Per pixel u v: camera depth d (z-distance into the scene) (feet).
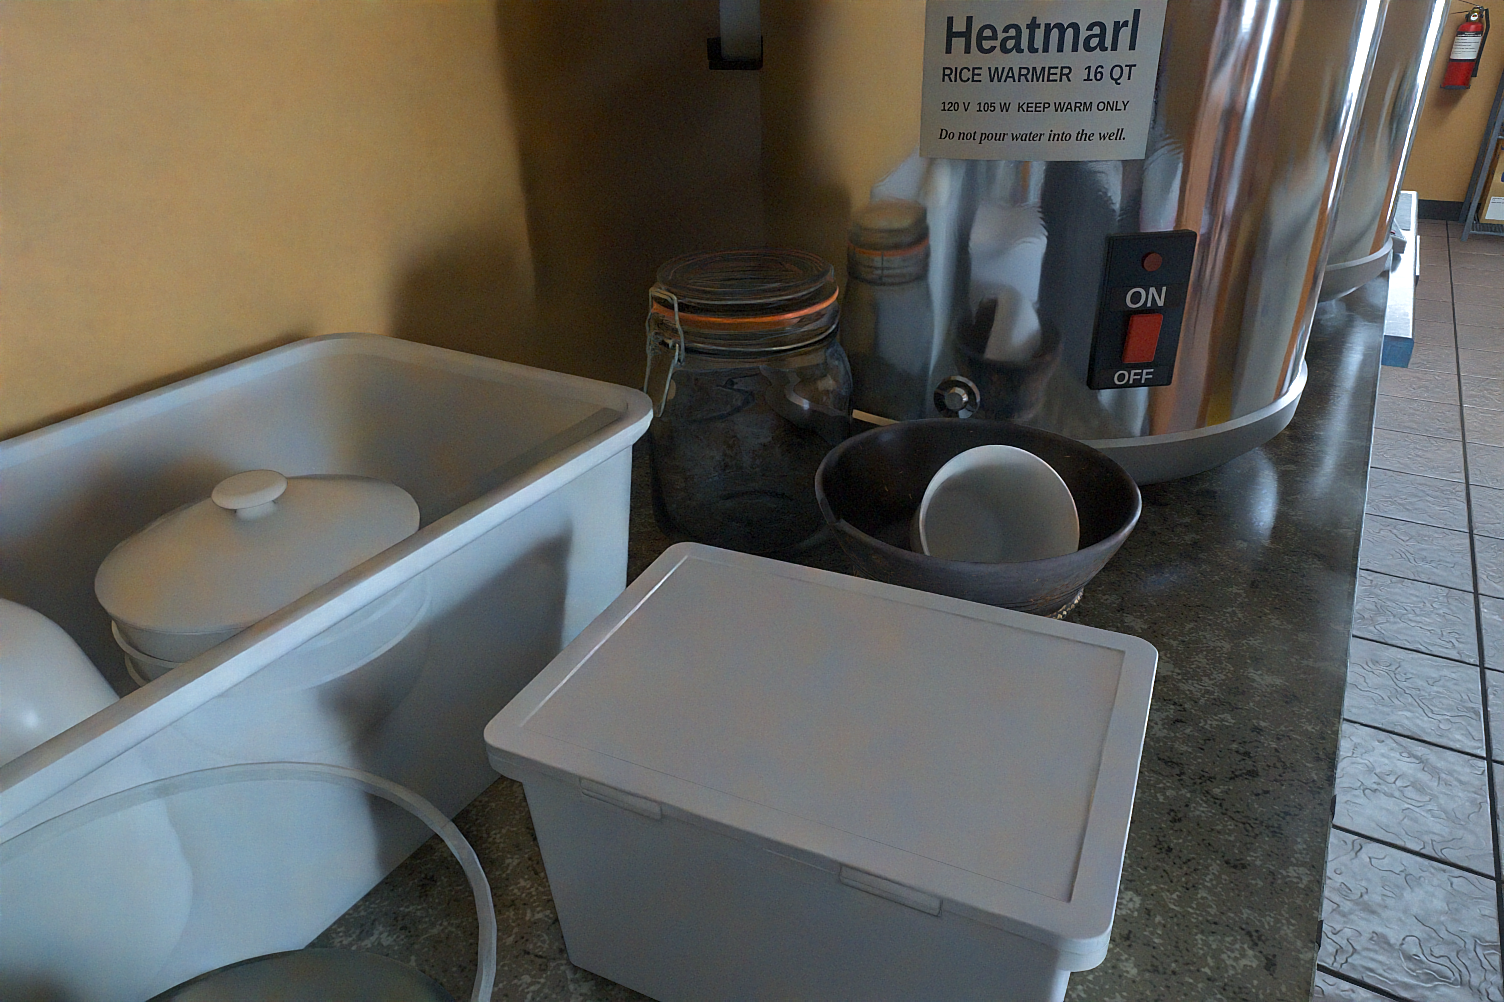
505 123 1.986
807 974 0.878
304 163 1.630
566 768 0.857
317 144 1.643
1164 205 1.573
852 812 0.802
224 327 1.572
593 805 0.861
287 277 1.647
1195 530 1.821
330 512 1.251
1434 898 4.975
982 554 1.549
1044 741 0.867
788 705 0.923
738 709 0.920
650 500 2.005
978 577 1.258
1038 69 1.499
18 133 1.278
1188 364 1.713
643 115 2.350
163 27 1.401
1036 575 1.256
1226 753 1.309
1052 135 1.536
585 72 2.151
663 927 0.943
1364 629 6.966
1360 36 1.591
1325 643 1.509
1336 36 1.545
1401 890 5.024
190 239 1.497
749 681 0.956
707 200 2.656
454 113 1.871
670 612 1.065
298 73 1.588
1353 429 2.181
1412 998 4.505
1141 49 1.466
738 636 1.022
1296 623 1.557
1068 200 1.576
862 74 1.641
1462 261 15.011
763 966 0.902
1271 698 1.402
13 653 0.934
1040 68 1.498
